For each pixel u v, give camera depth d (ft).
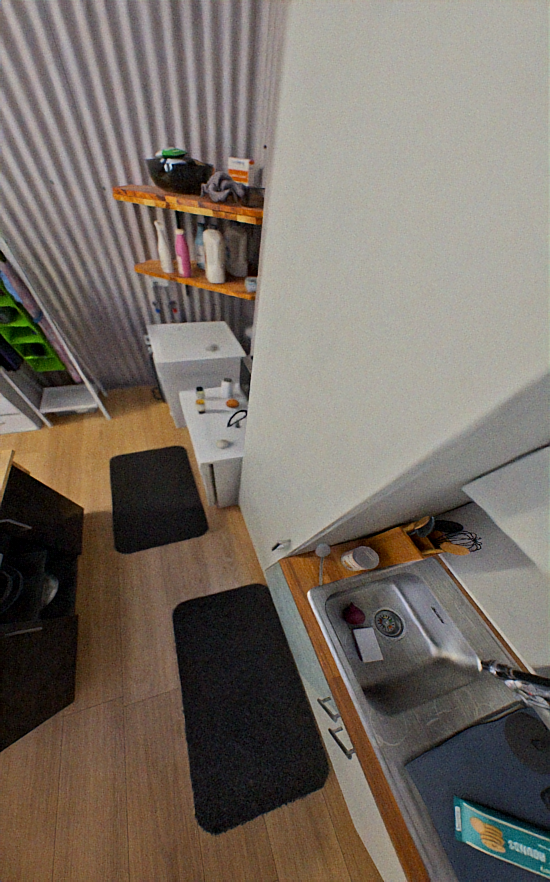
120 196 4.452
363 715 2.160
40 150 4.260
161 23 3.588
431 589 2.836
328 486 1.552
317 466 1.623
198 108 4.250
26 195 4.639
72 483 6.395
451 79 0.553
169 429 7.778
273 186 1.294
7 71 3.617
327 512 1.655
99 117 4.124
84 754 3.651
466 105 0.541
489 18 0.481
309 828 3.377
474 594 2.798
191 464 7.001
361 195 0.833
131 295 6.439
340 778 3.211
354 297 0.972
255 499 3.827
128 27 3.535
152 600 4.907
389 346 0.879
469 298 0.624
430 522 2.265
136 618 4.709
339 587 2.788
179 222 5.432
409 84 0.629
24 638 3.234
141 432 7.627
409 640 2.930
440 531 2.533
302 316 1.346
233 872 3.138
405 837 1.793
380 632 2.960
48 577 4.751
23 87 3.728
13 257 4.523
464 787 1.952
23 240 5.113
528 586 2.277
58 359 6.055
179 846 3.228
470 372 0.663
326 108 0.875
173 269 5.433
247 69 4.041
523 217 0.504
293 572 2.862
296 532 2.369
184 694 4.087
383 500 1.303
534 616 2.293
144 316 7.010
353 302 0.983
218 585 5.145
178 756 3.696
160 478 6.612
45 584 4.565
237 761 3.671
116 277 6.060
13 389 6.672
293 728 3.921
